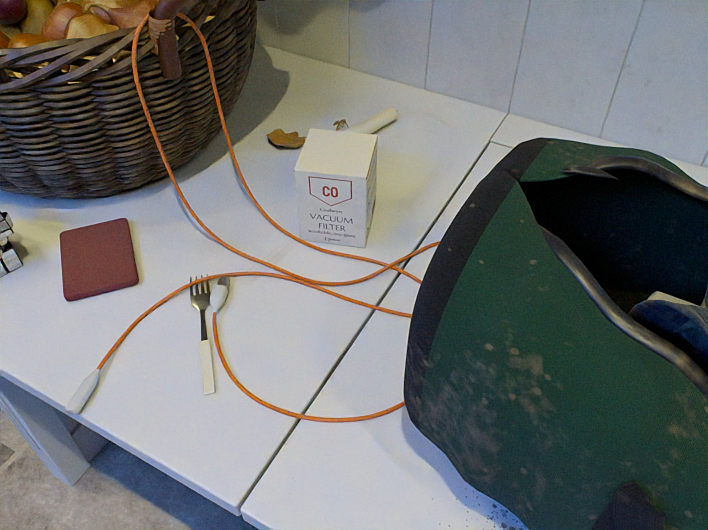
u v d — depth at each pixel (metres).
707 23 0.697
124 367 0.599
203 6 0.642
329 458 0.534
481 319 0.382
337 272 0.682
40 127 0.624
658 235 0.559
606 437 0.342
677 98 0.765
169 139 0.705
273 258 0.697
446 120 0.880
